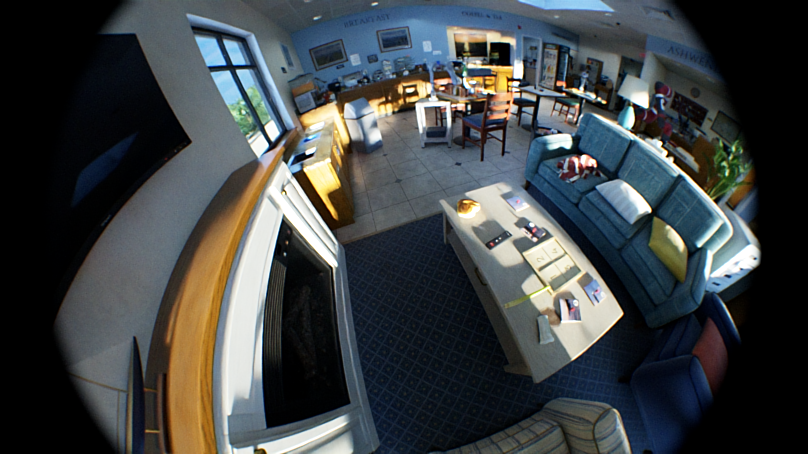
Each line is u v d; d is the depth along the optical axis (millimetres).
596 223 917
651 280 491
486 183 1856
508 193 1092
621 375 468
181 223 478
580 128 1206
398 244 1556
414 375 906
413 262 1417
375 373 946
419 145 2698
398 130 3301
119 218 194
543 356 505
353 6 2034
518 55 3644
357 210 1947
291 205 876
